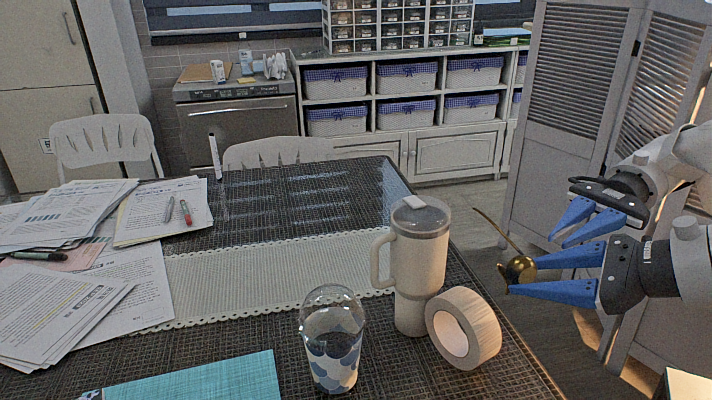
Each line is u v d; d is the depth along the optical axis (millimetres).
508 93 2642
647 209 578
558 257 518
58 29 2035
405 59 2725
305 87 2426
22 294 886
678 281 399
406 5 2395
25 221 1123
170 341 790
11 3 1953
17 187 2323
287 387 700
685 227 397
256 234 1089
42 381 721
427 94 2540
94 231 1105
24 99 2139
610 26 1536
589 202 613
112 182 1299
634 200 594
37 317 828
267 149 1505
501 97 2703
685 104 1173
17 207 1224
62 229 1078
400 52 2423
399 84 2493
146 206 1189
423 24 2620
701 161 601
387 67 2429
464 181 2912
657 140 669
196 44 2513
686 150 613
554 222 1944
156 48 2480
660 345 1399
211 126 2157
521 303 1895
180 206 1183
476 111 2683
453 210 2592
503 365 728
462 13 2428
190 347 777
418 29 2499
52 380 722
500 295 1942
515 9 2859
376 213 1165
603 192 618
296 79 2361
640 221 573
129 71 2186
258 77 2222
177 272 962
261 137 2235
